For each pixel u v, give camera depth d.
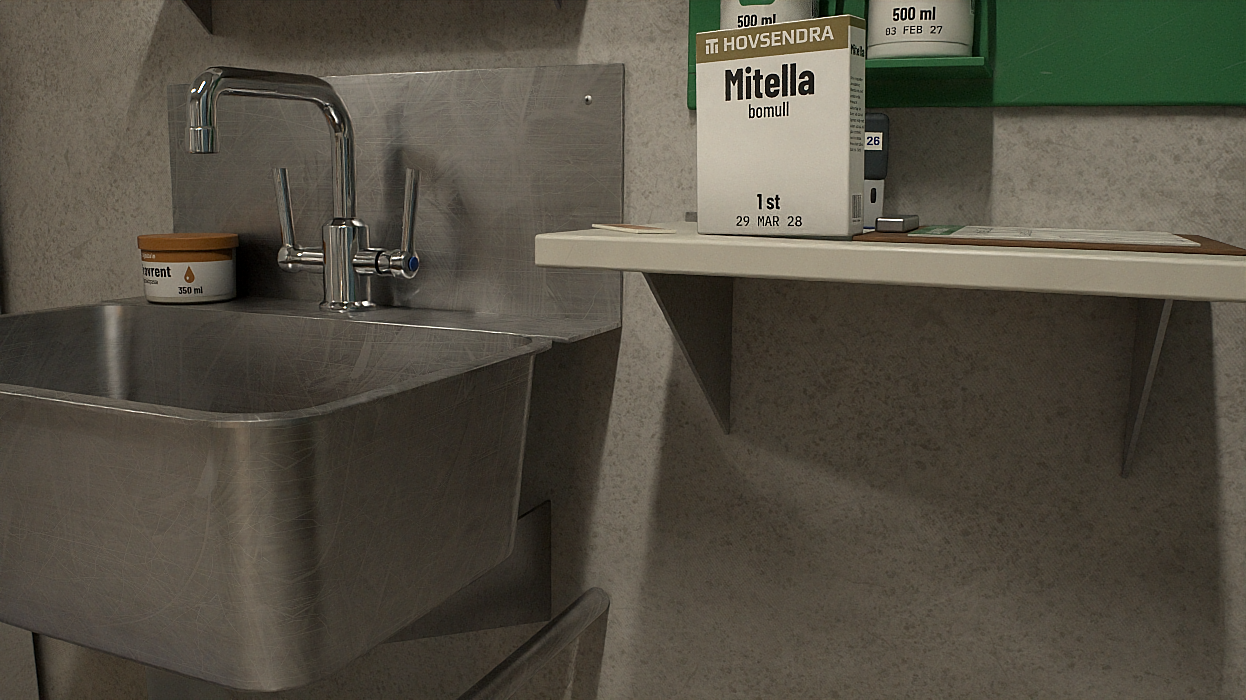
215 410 0.944
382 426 0.601
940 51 0.676
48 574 0.617
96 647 0.614
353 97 0.960
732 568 0.882
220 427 0.514
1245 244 0.691
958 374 0.783
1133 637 0.758
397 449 0.619
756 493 0.863
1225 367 0.707
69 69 1.115
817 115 0.563
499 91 0.898
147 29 1.060
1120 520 0.750
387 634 0.641
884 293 0.796
